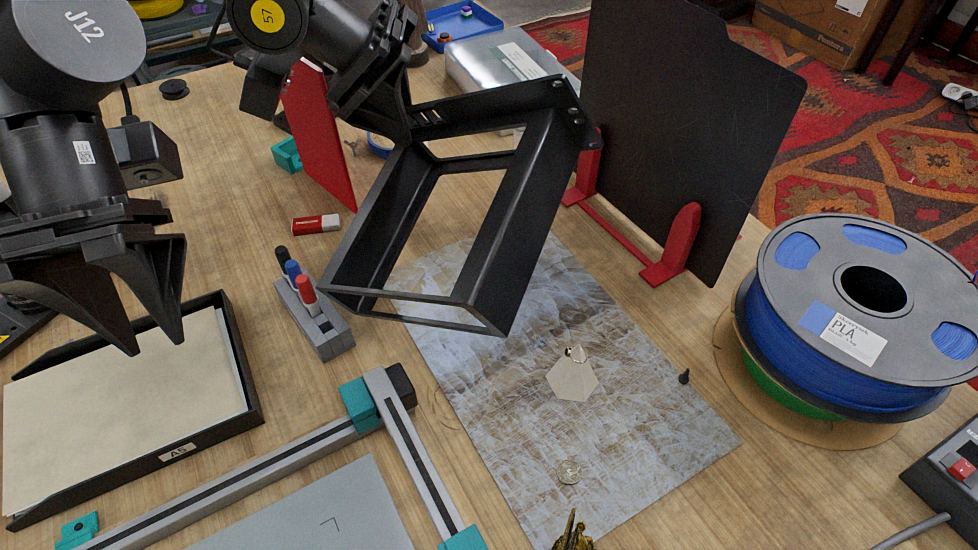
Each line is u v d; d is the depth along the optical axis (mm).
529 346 619
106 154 344
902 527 495
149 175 431
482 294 429
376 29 503
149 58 2125
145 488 521
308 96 659
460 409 569
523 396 579
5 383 594
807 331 475
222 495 485
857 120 2176
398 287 674
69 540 476
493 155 597
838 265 524
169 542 479
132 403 560
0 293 621
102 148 342
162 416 551
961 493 473
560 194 507
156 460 521
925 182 1933
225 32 2226
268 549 469
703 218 627
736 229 592
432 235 735
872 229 557
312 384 591
